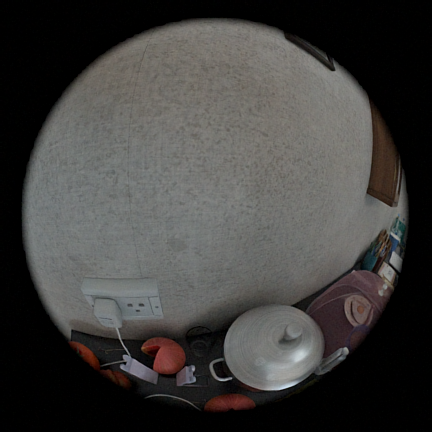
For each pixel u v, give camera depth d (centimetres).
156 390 15.3
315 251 33.3
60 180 12.5
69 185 13.3
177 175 17.5
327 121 20.6
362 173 30.4
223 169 18.9
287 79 15.9
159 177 17.0
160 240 19.9
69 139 11.2
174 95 13.7
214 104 15.4
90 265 17.8
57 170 11.8
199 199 19.5
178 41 10.2
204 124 16.1
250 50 12.8
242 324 23.6
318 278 41.3
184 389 17.2
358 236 44.2
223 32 10.6
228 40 11.5
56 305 17.4
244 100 16.1
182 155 16.8
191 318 28.6
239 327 23.1
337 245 37.6
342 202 30.3
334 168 25.2
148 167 16.1
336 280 48.9
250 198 21.6
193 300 26.3
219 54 12.5
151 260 20.6
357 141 25.3
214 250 23.2
